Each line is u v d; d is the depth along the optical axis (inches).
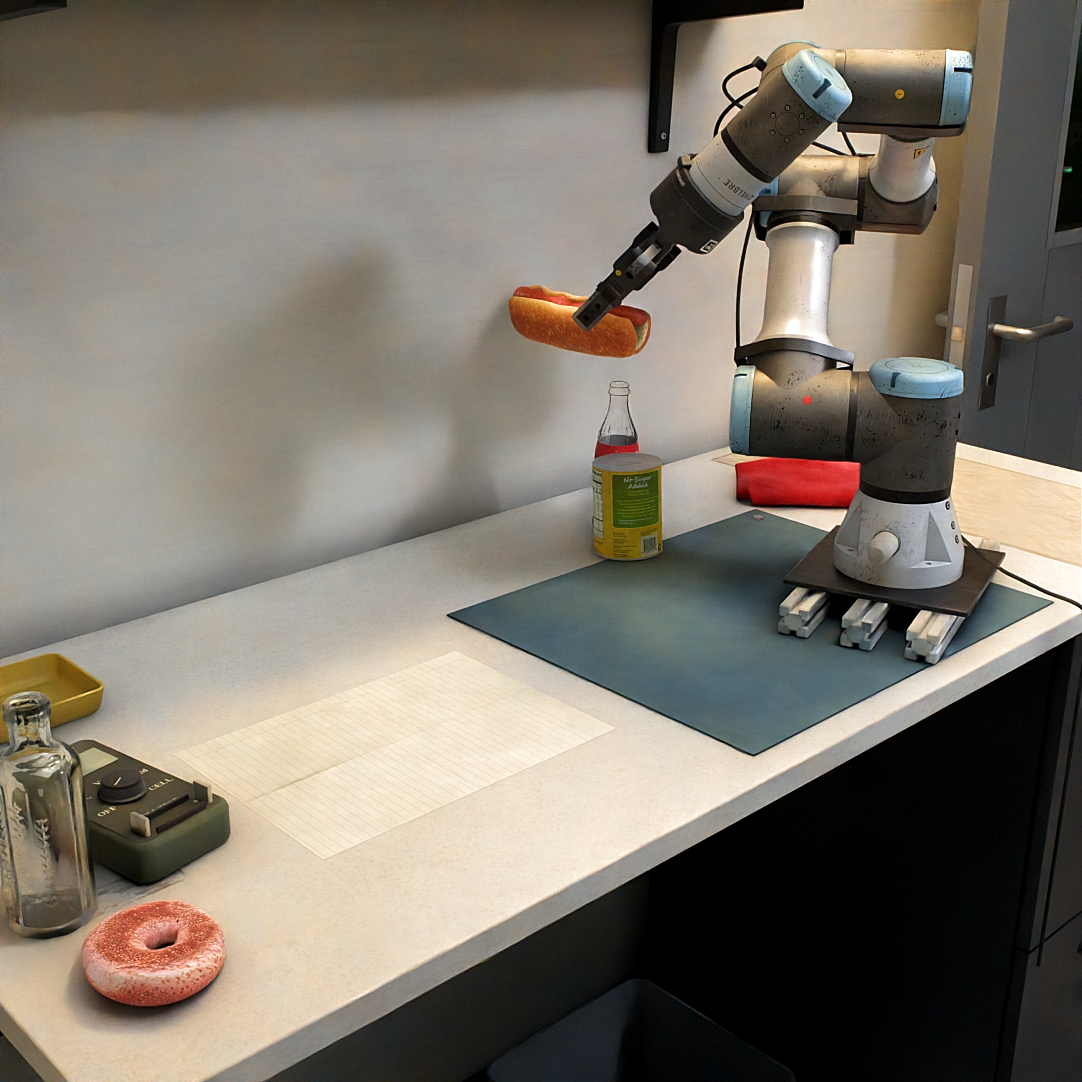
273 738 47.38
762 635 55.11
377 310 61.56
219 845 41.26
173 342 55.37
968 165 81.22
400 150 60.22
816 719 48.67
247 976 35.84
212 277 55.79
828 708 49.43
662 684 51.10
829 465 73.10
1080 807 64.83
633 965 87.24
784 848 74.75
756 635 55.11
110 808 40.78
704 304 75.91
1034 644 55.52
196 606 57.68
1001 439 89.05
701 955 81.47
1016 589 59.88
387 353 62.52
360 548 64.32
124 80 51.37
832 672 52.10
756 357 56.55
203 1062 32.93
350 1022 35.17
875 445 55.02
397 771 45.40
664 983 84.45
